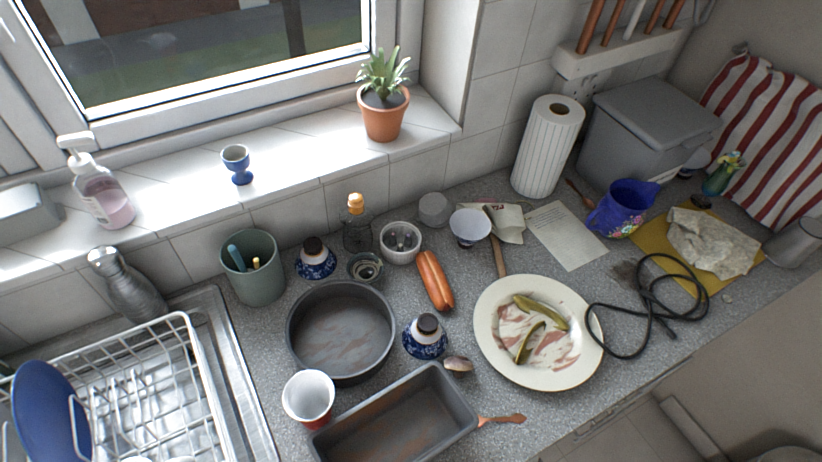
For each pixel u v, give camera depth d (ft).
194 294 3.014
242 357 2.761
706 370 4.917
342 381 2.598
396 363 2.792
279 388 2.668
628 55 3.235
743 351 4.438
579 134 4.118
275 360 2.771
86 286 2.643
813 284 3.660
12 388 1.929
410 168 3.305
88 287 2.655
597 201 3.707
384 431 2.539
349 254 3.279
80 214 2.598
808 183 3.271
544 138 3.235
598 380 2.778
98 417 2.528
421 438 2.524
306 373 2.383
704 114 3.292
